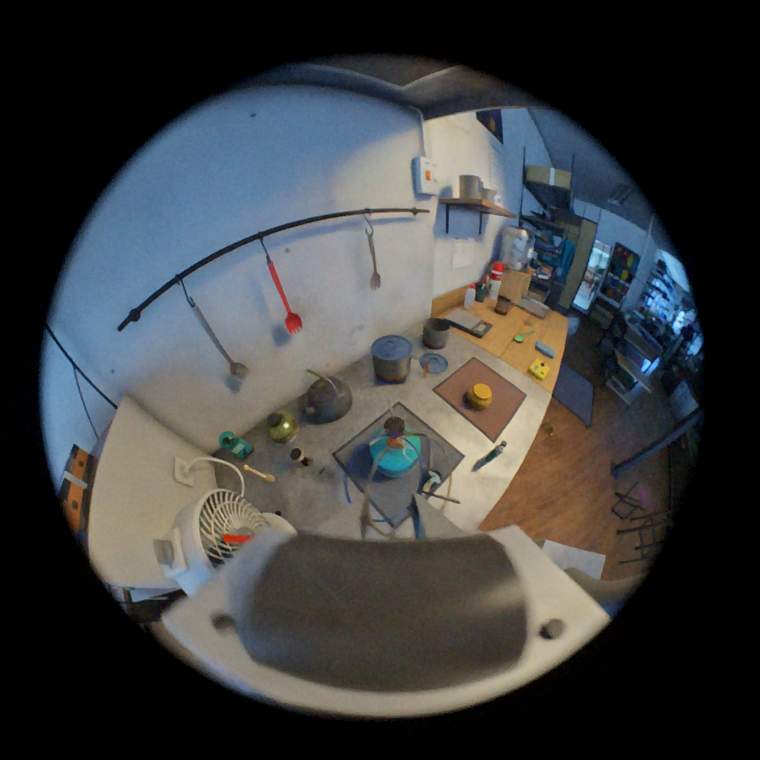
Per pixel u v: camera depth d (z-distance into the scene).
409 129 0.184
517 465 0.334
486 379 0.511
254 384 0.431
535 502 0.807
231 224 0.195
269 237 0.258
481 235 0.651
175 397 0.285
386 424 0.293
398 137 0.200
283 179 0.189
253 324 0.348
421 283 0.606
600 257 1.297
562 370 1.473
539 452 1.022
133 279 0.114
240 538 0.162
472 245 0.656
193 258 0.186
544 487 0.848
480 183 0.308
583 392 1.232
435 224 0.477
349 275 0.428
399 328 0.680
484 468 0.350
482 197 0.394
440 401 0.486
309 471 0.400
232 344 0.338
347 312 0.497
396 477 0.370
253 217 0.212
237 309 0.305
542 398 0.433
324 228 0.311
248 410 0.458
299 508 0.341
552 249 0.726
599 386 1.216
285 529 0.289
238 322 0.322
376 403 0.509
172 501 0.193
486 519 0.839
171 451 0.269
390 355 0.489
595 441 0.890
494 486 0.318
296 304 0.390
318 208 0.272
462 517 0.292
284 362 0.460
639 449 0.581
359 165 0.235
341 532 0.081
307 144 0.151
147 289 0.147
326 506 0.343
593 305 1.922
